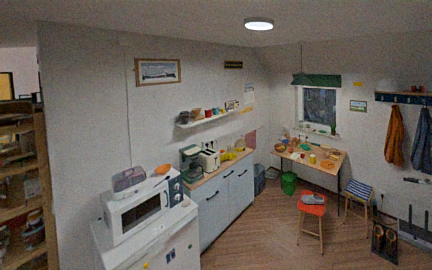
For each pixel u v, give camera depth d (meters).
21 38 1.703
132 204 1.160
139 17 1.058
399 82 2.048
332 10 0.976
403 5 0.911
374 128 2.231
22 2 0.798
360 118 2.322
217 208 1.880
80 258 1.253
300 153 2.301
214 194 1.810
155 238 1.162
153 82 1.617
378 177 2.237
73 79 1.209
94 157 1.304
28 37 1.656
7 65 2.408
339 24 1.310
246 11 0.973
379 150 2.212
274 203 2.435
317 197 1.935
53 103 1.139
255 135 2.782
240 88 2.583
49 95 1.125
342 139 2.478
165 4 0.849
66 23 1.173
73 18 1.060
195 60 1.972
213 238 1.843
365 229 2.030
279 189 2.711
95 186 1.311
